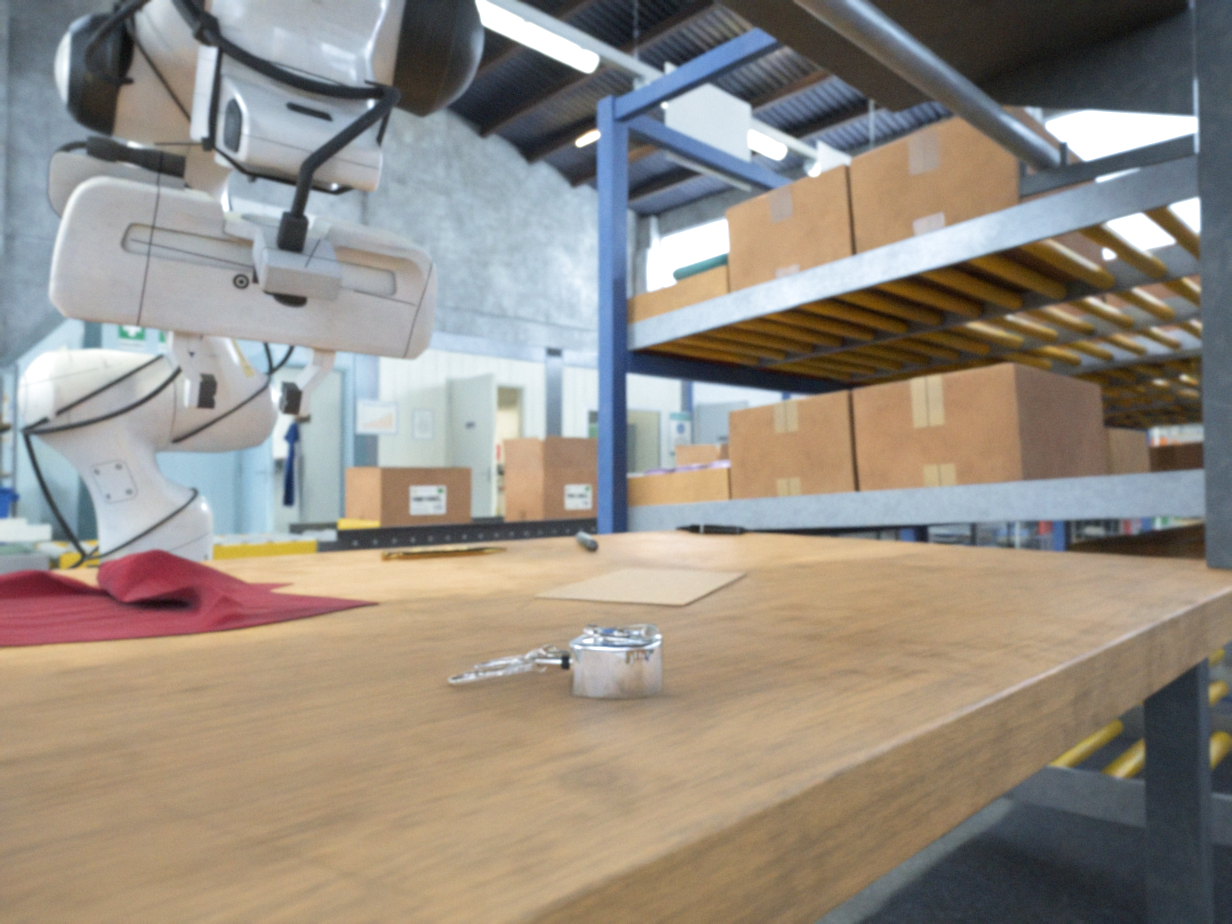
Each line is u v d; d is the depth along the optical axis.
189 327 0.437
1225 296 0.728
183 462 7.002
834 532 2.184
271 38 0.389
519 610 0.499
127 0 0.717
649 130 1.731
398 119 15.263
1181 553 2.462
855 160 1.304
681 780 0.218
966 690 0.310
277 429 9.757
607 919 0.166
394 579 0.654
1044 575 0.678
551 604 0.523
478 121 16.413
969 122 0.727
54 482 7.439
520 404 9.540
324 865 0.170
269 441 6.554
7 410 10.048
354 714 0.279
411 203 15.414
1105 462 1.362
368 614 0.485
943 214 1.192
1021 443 1.112
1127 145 12.328
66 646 0.393
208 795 0.208
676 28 12.505
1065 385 1.256
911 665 0.352
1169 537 2.846
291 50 0.392
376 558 0.827
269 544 2.602
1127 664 0.417
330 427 8.625
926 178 1.213
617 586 0.599
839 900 0.226
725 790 0.211
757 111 14.407
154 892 0.159
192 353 0.794
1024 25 0.778
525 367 9.566
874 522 1.246
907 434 1.228
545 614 0.485
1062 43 0.811
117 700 0.297
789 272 1.392
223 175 0.853
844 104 14.294
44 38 11.465
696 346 1.755
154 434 0.855
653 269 19.336
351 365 8.074
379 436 8.261
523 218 17.245
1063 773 1.043
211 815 0.195
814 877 0.218
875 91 0.911
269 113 0.369
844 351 1.891
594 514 3.704
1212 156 0.737
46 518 7.758
